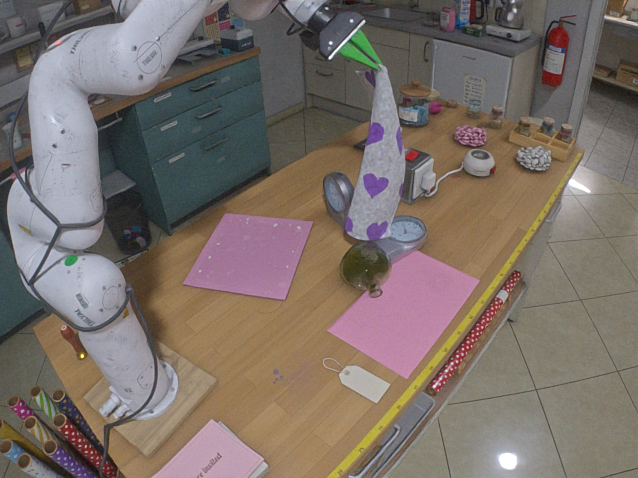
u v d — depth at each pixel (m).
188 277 0.942
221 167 2.558
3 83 1.847
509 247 0.972
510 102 2.510
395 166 0.877
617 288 1.993
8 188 2.066
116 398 0.657
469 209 1.089
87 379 0.741
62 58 0.428
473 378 1.695
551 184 1.167
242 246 1.014
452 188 1.164
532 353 1.757
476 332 1.500
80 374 0.750
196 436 0.637
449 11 2.438
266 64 3.250
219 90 2.298
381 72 0.773
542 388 1.619
